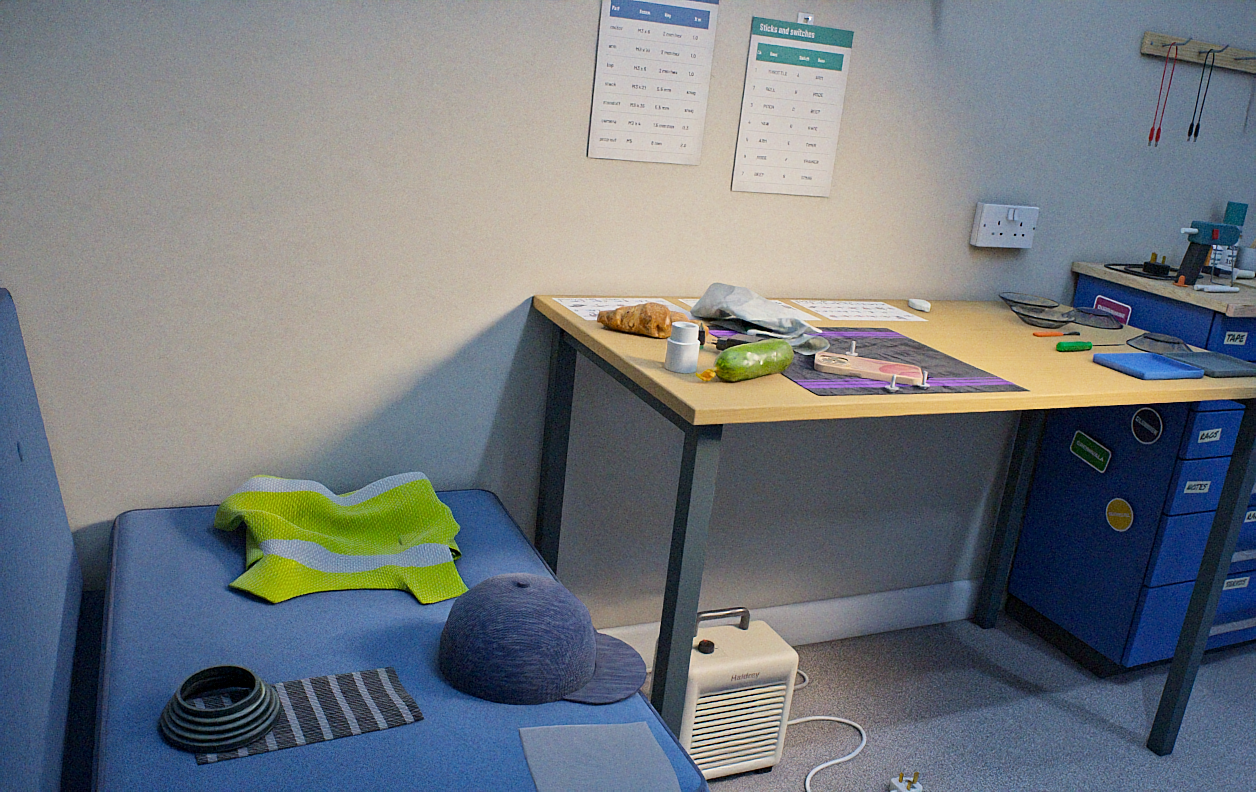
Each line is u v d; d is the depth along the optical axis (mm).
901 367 1482
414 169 1615
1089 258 2253
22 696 1029
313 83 1518
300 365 1634
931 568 2339
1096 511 2200
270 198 1542
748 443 2028
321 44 1506
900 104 1937
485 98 1626
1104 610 2182
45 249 1439
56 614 1287
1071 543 2263
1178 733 2024
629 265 1812
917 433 2199
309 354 1634
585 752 1110
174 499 1615
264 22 1467
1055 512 2304
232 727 1045
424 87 1584
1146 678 2223
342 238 1602
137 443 1568
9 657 1009
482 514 1674
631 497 1957
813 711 1987
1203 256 2065
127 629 1240
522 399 1806
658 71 1724
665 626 1381
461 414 1769
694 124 1778
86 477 1552
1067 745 1952
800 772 1801
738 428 2008
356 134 1564
